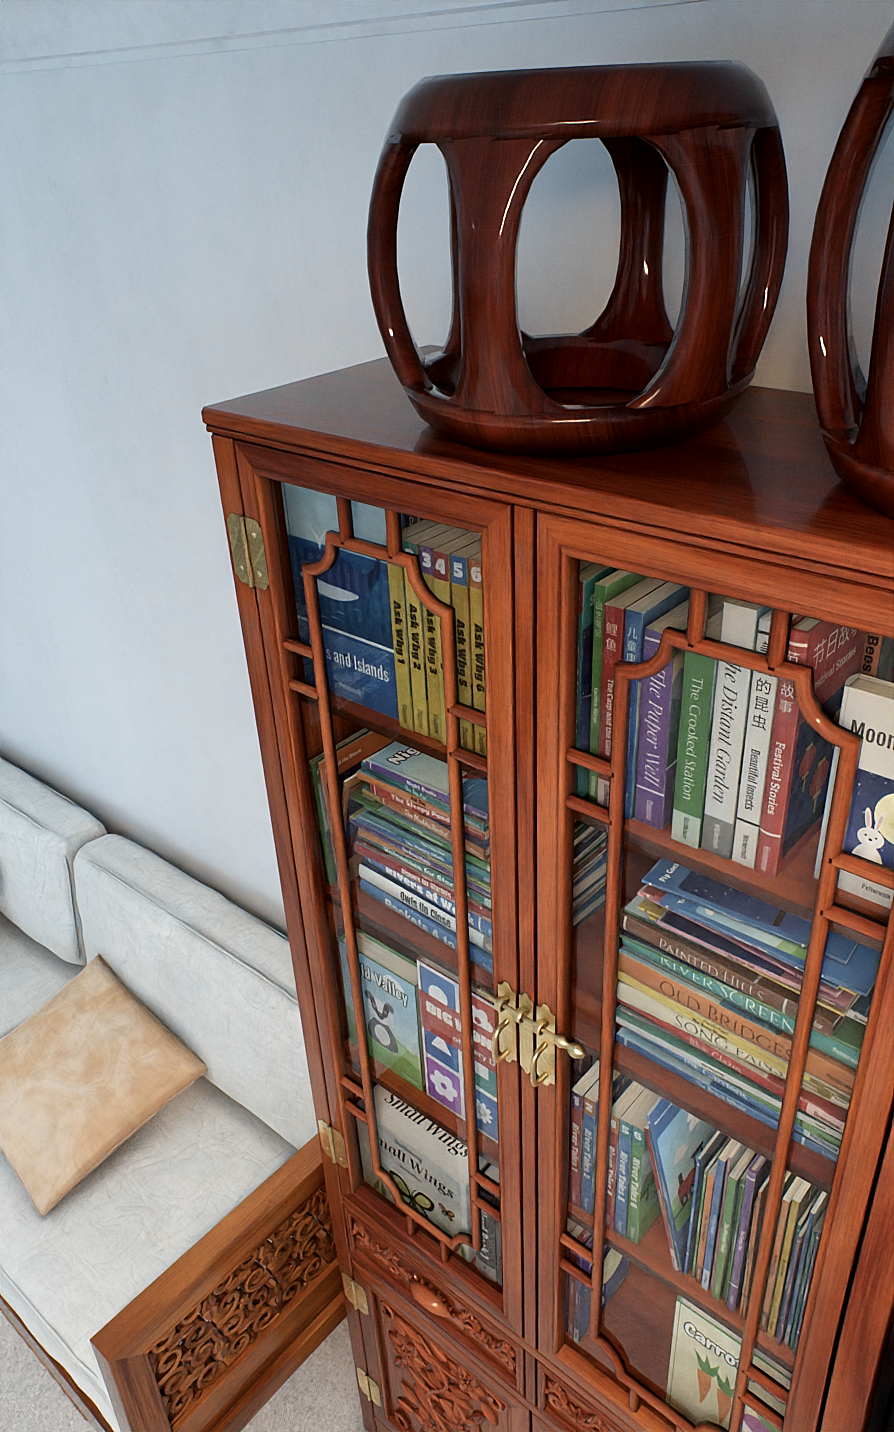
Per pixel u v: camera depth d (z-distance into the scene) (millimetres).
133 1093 2286
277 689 1299
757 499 827
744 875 977
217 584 2022
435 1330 1769
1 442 2364
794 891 955
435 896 1368
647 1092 1297
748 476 876
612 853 1030
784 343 1122
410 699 1205
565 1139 1301
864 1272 1031
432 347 1391
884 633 752
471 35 1214
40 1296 2026
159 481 2010
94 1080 2300
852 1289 1053
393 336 994
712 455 931
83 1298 2014
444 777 1284
